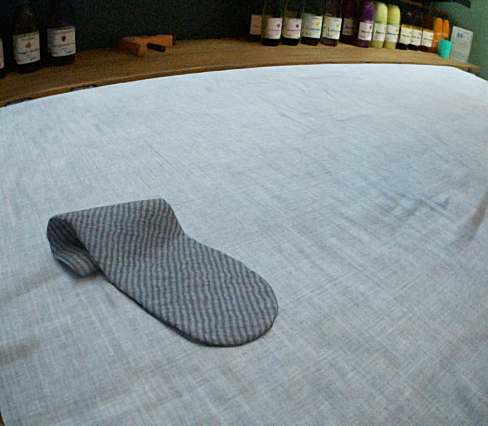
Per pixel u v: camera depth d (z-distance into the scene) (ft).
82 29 3.491
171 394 0.714
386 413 0.692
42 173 1.395
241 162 1.570
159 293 0.926
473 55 6.166
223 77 2.681
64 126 1.793
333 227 1.238
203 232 1.168
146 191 1.336
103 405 0.671
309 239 1.177
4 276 0.925
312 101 2.359
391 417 0.683
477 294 0.999
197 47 3.838
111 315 0.870
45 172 1.403
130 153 1.574
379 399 0.723
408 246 1.179
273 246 1.136
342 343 0.852
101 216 1.018
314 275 1.043
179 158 1.562
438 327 0.895
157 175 1.435
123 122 1.858
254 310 0.905
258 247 1.128
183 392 0.721
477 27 5.859
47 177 1.372
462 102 2.973
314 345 0.845
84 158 1.516
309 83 2.739
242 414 0.690
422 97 2.850
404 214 1.338
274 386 0.749
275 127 1.924
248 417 0.685
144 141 1.681
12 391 0.651
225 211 1.269
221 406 0.702
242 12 4.439
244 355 0.812
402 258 1.127
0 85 2.600
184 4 3.977
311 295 0.979
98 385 0.708
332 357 0.818
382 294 0.993
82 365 0.743
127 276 0.964
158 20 3.918
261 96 2.352
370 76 3.222
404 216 1.327
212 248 1.078
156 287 0.942
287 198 1.365
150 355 0.789
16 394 0.647
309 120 2.056
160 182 1.394
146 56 3.368
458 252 1.167
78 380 0.710
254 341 0.846
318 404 0.715
